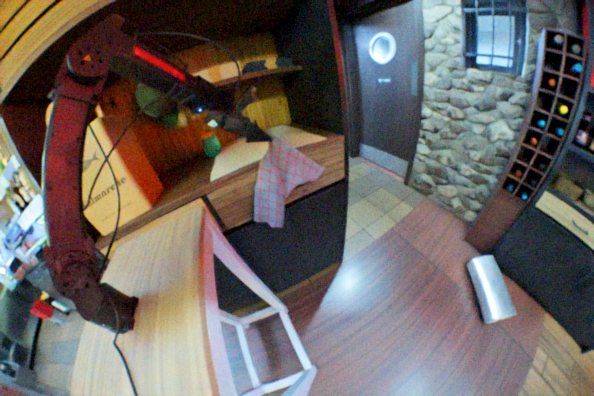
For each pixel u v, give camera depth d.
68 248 0.062
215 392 0.070
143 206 0.333
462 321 0.461
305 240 0.691
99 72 0.067
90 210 0.236
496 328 0.309
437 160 1.094
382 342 0.565
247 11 0.302
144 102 0.373
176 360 0.086
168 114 0.512
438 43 0.569
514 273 0.411
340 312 0.770
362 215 1.365
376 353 0.527
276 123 0.803
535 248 0.284
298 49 0.451
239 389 0.451
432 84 0.813
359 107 1.824
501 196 0.509
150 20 0.161
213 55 0.482
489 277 0.478
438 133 0.980
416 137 1.202
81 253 0.074
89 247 0.085
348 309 0.774
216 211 0.454
